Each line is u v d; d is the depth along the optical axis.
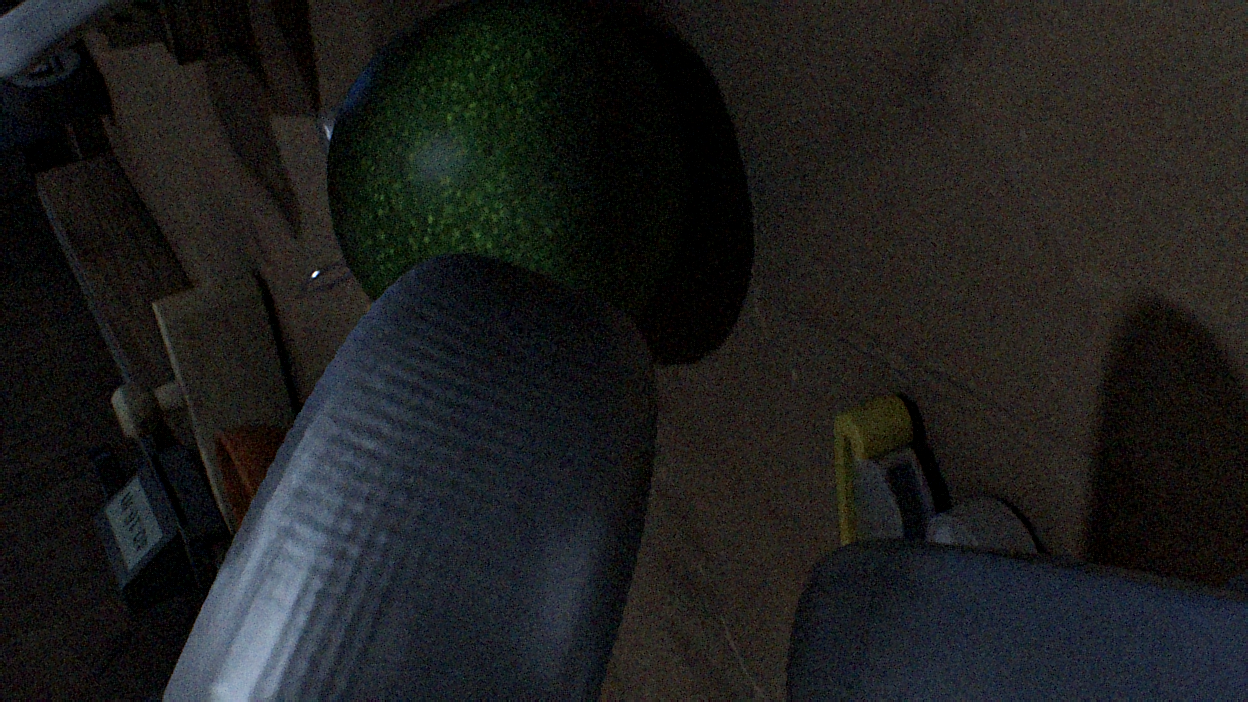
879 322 0.194
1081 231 0.151
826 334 0.208
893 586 0.055
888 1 0.167
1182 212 0.138
